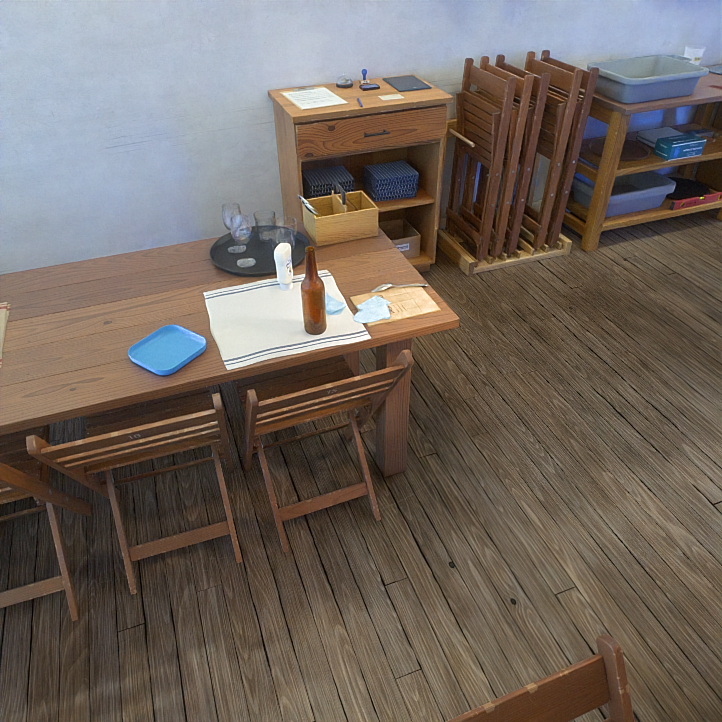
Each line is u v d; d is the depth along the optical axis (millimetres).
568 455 2403
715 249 3698
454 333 3053
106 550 2088
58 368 1665
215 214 3269
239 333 1781
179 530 2148
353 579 1990
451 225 3731
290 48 2917
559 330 3062
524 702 975
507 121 3010
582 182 3740
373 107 2757
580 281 3427
